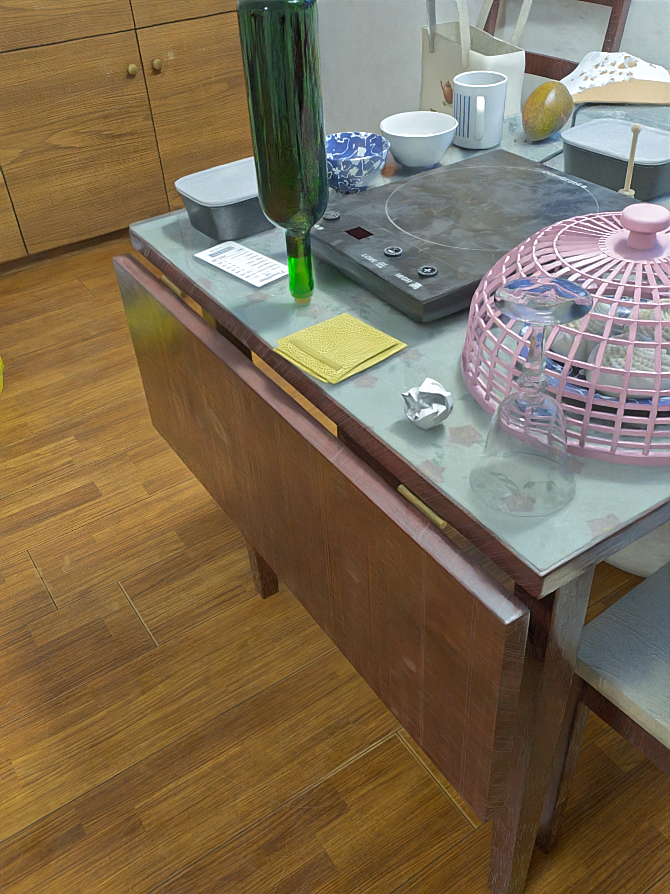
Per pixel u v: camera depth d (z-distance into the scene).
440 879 1.167
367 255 0.928
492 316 0.743
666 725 0.842
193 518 1.772
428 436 0.747
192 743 1.351
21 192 2.575
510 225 0.971
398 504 0.728
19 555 1.710
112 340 2.375
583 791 1.257
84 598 1.609
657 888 1.146
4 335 2.426
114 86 2.573
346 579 0.860
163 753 1.340
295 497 0.896
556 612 0.747
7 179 2.534
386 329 0.898
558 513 0.661
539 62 2.072
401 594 0.756
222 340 0.962
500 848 1.062
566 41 2.071
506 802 0.989
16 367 2.285
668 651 0.908
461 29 1.785
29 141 2.515
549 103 1.279
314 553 0.913
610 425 0.747
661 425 0.743
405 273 0.889
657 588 0.978
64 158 2.596
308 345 0.857
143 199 2.804
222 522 1.757
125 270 1.122
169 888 1.176
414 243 0.946
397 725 1.358
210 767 1.317
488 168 1.116
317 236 0.975
